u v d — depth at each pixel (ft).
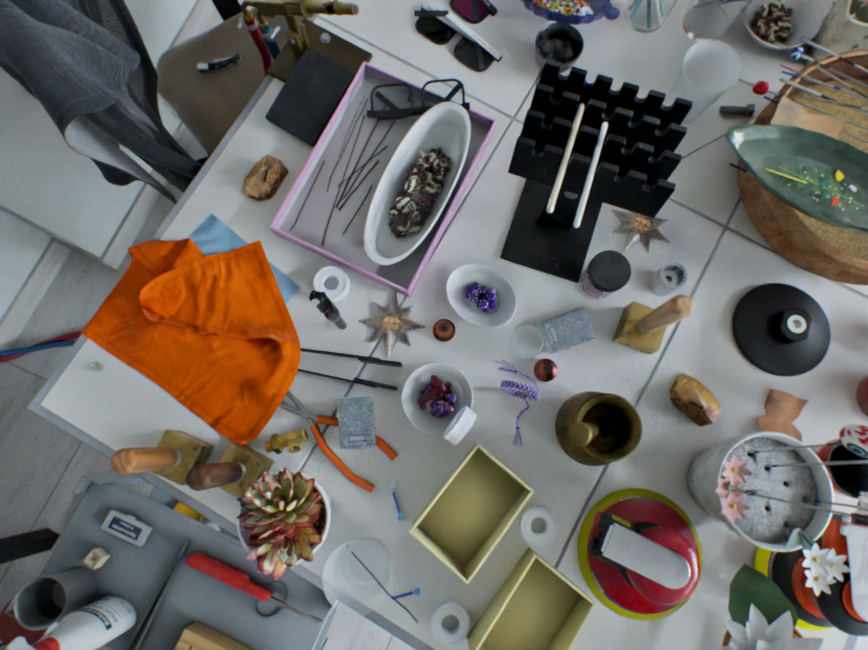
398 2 2.682
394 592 2.163
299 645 3.265
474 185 2.504
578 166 1.631
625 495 2.215
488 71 2.613
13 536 4.167
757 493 1.935
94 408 2.295
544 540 2.156
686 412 2.280
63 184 4.107
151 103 3.358
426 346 2.354
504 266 2.425
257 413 2.288
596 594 2.153
